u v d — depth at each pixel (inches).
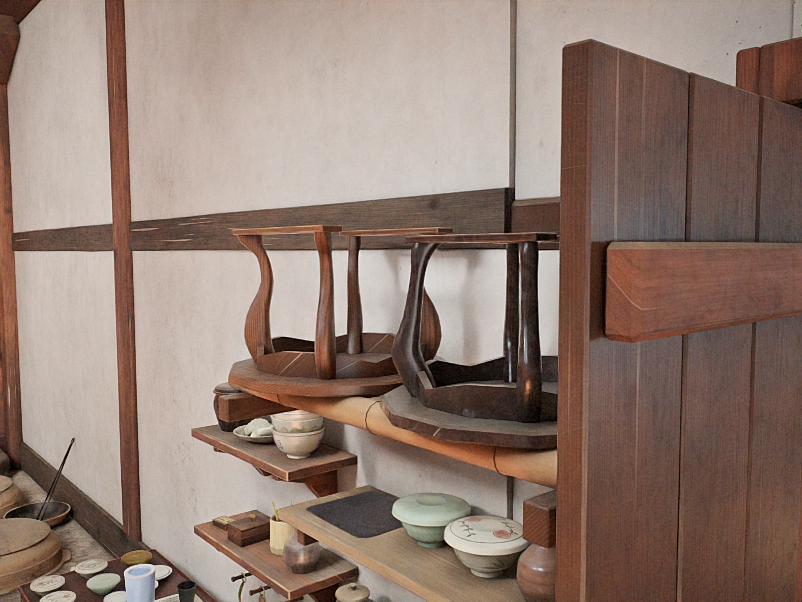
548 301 51.20
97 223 125.13
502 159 53.05
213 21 87.51
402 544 53.82
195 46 91.70
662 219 25.60
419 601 63.04
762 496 32.76
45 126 147.41
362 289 67.09
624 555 25.07
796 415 35.06
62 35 135.20
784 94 34.89
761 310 28.26
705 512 29.02
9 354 174.81
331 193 70.16
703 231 27.62
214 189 89.64
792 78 34.58
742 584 31.87
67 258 140.18
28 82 155.98
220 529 79.22
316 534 56.89
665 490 26.80
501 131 52.99
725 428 29.86
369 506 61.54
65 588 94.37
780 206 32.38
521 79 52.04
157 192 103.75
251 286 83.57
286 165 76.29
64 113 136.78
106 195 120.77
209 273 91.96
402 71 61.15
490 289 54.64
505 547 46.52
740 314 26.98
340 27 67.63
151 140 104.48
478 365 46.98
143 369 111.70
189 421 99.20
